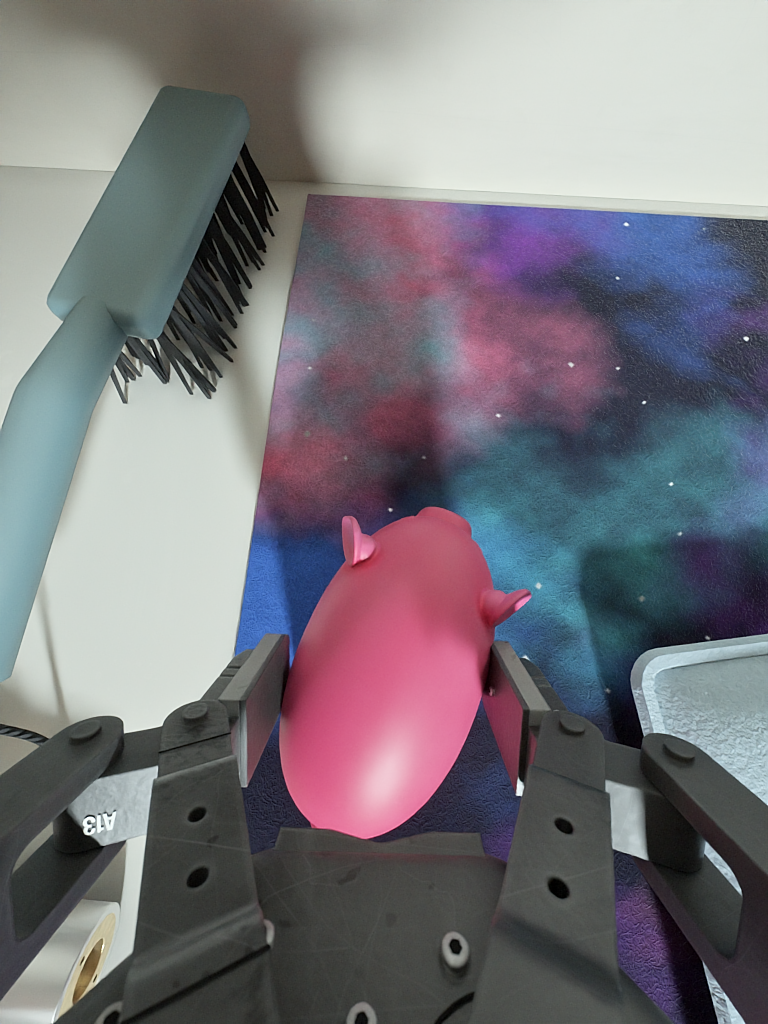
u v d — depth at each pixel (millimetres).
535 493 179
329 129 209
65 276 147
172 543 174
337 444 185
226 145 171
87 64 189
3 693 156
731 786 68
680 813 71
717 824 60
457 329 203
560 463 183
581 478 181
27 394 127
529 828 53
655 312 208
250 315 208
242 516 178
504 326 204
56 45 183
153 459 185
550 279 213
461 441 186
